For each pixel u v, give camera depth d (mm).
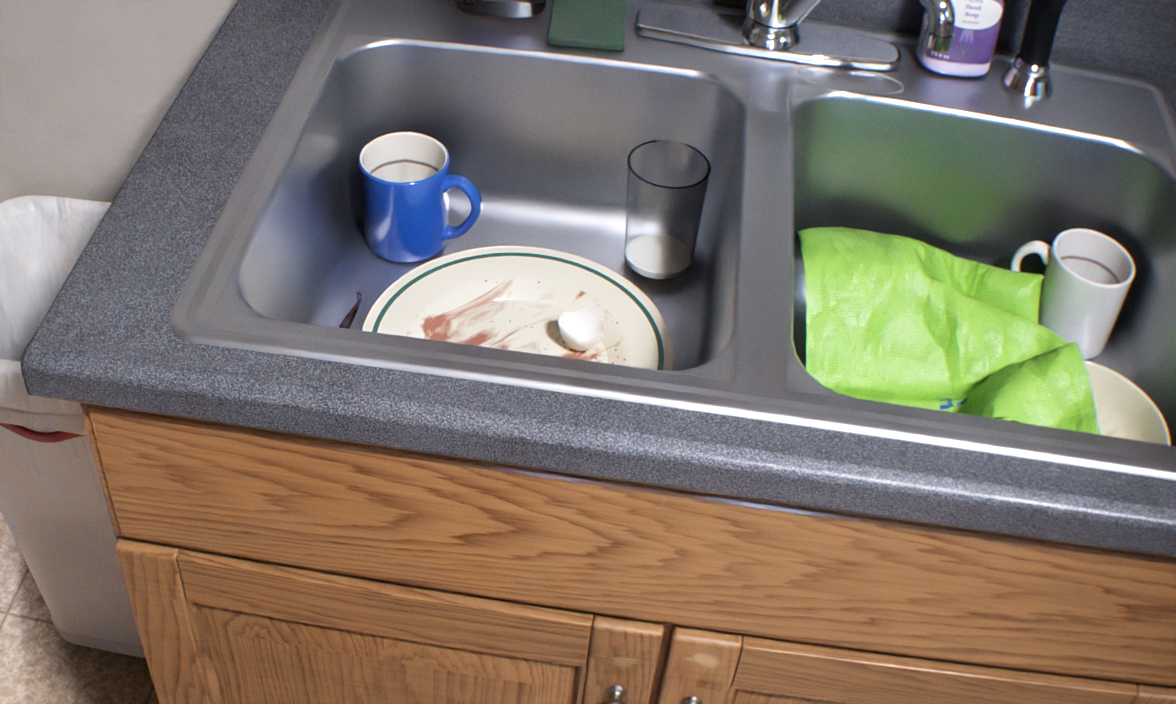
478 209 1283
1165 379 1079
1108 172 1171
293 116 1183
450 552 1049
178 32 1511
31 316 1752
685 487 924
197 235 1076
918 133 1203
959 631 988
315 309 1247
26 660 1905
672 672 1096
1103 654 971
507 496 991
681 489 952
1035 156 1184
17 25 1547
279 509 1058
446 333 1226
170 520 1099
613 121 1274
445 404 939
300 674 1217
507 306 1248
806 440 907
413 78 1292
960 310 1170
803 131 1209
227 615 1186
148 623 1212
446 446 947
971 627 982
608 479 961
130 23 1515
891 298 1184
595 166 1311
